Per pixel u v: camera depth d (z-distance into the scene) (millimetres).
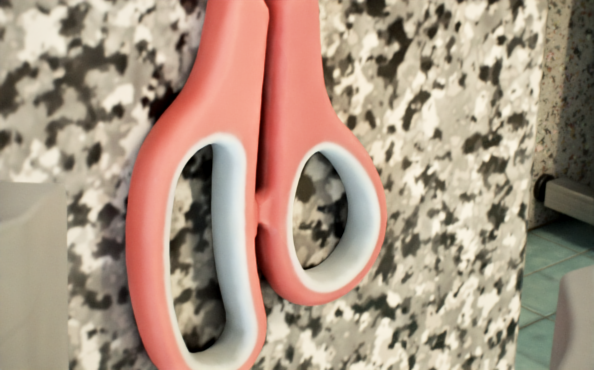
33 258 122
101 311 311
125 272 312
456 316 400
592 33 2008
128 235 304
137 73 298
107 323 313
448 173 378
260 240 329
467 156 381
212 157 319
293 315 354
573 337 92
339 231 356
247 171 313
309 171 342
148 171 297
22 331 120
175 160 297
